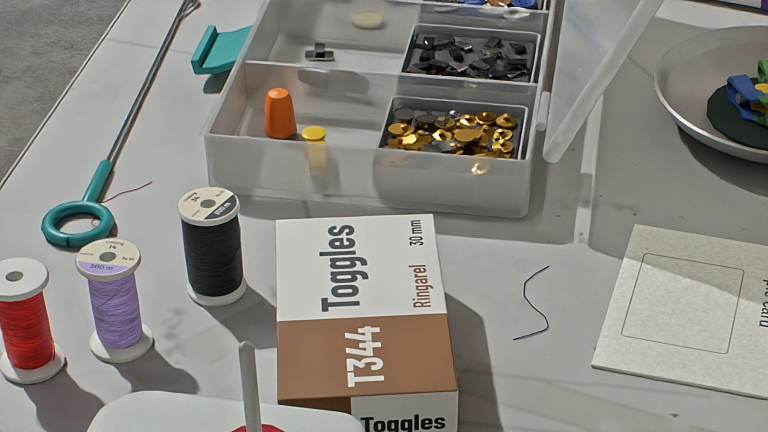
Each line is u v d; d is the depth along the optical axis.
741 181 0.797
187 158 0.794
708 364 0.681
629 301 0.713
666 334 0.696
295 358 0.615
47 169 0.782
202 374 0.666
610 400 0.663
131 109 0.821
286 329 0.629
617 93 0.860
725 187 0.792
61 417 0.642
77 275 0.716
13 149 2.400
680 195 0.785
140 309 0.698
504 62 0.850
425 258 0.670
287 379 0.605
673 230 0.758
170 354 0.675
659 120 0.840
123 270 0.642
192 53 0.877
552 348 0.688
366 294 0.649
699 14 0.936
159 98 0.838
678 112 0.823
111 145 0.801
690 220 0.768
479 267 0.732
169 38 0.884
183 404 0.566
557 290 0.721
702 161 0.810
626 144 0.820
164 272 0.720
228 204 0.681
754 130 0.824
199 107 0.833
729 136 0.819
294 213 0.760
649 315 0.706
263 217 0.757
